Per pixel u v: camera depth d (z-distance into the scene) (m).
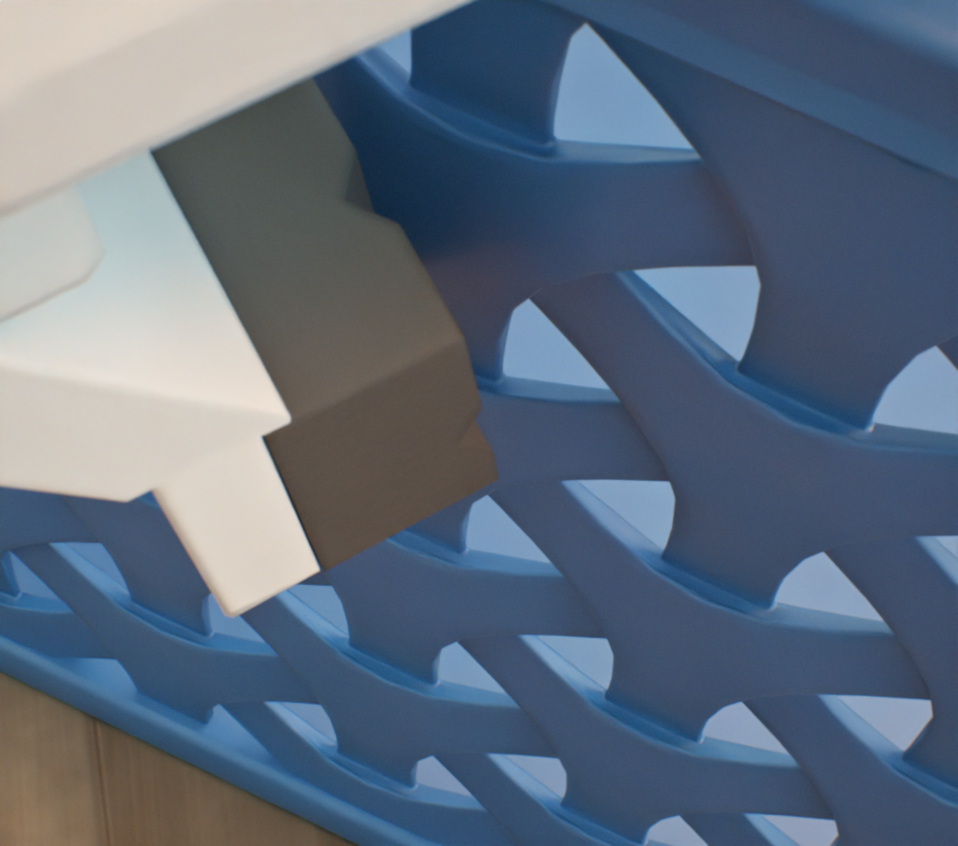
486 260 0.104
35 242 0.067
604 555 0.124
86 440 0.079
